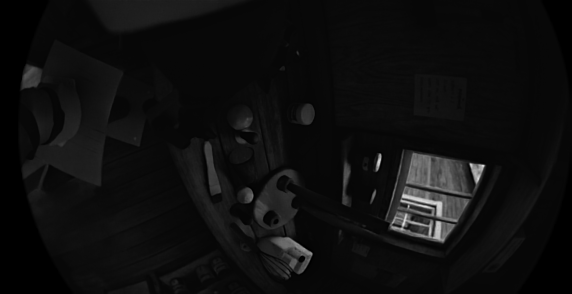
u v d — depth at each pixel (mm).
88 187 392
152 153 857
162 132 78
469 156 318
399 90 456
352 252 844
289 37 118
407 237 613
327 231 946
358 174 670
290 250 519
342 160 575
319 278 1105
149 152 839
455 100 322
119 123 635
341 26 517
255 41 52
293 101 647
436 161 2525
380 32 430
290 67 609
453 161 2311
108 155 572
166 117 84
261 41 55
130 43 595
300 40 629
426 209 1642
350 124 632
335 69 602
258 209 531
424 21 270
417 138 476
